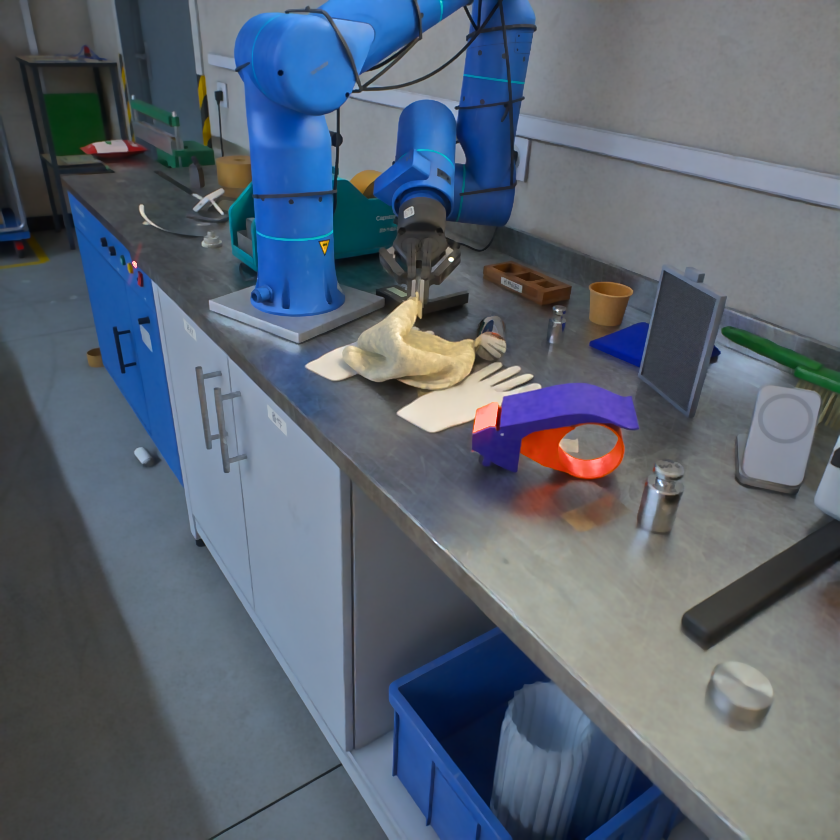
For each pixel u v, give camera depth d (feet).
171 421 5.937
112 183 7.025
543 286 4.324
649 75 3.770
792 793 1.584
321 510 3.349
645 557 2.259
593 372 3.420
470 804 3.110
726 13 3.349
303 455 3.360
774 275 3.482
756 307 3.603
